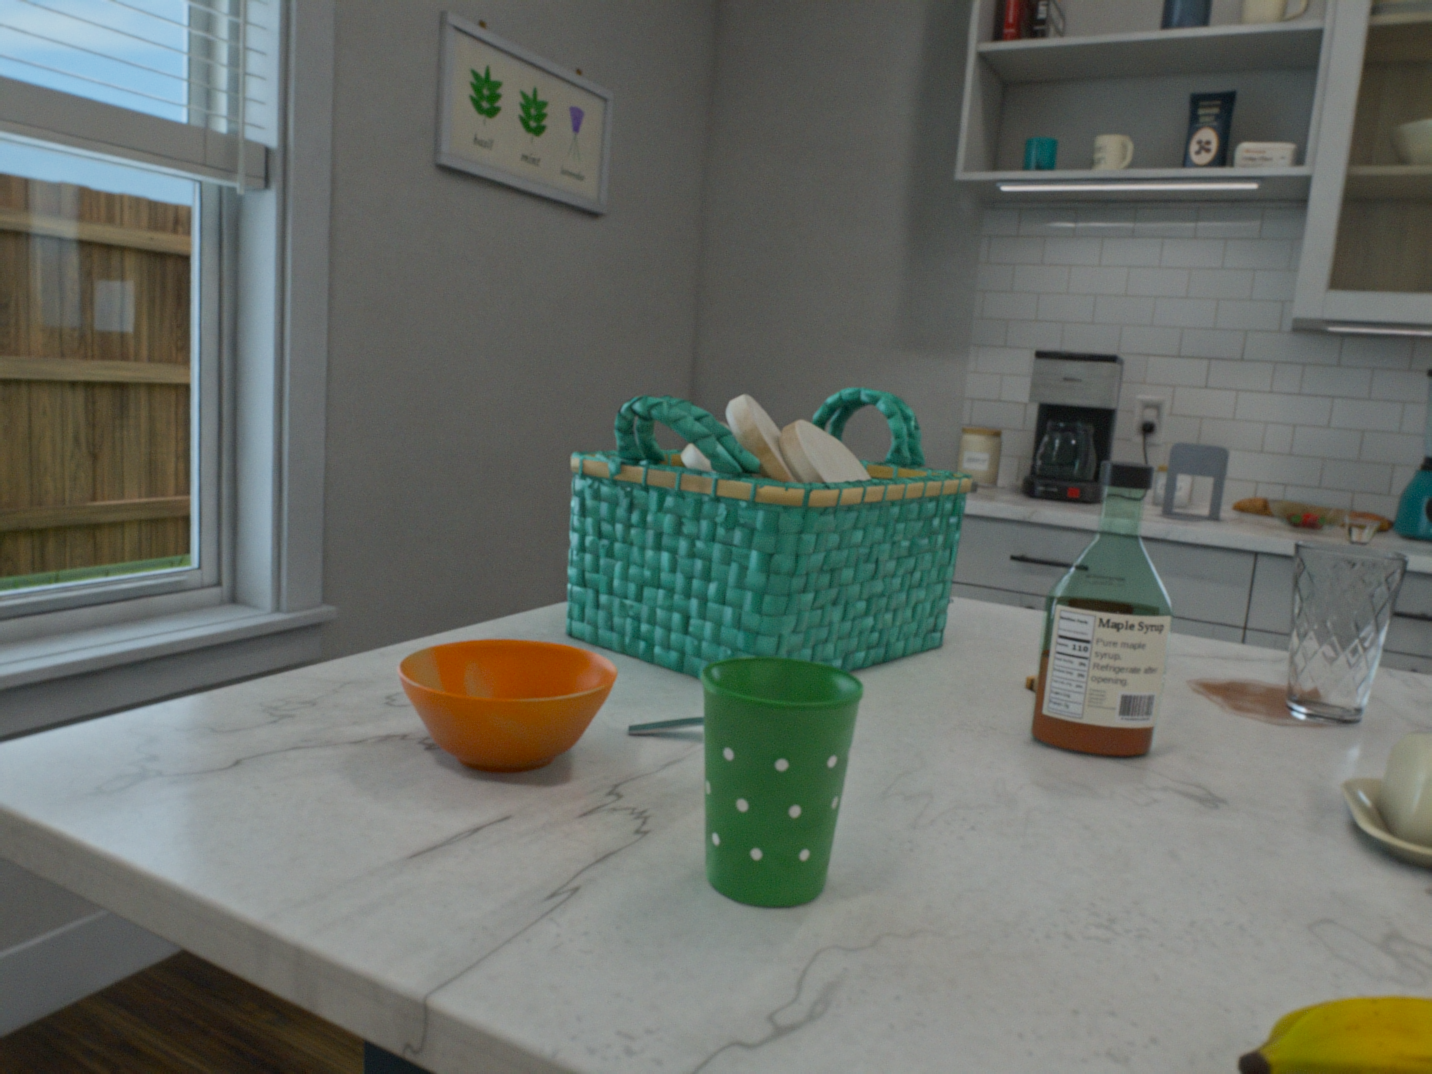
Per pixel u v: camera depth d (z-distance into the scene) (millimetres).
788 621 799
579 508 904
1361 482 2570
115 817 521
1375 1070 352
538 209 2649
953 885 518
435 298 2379
